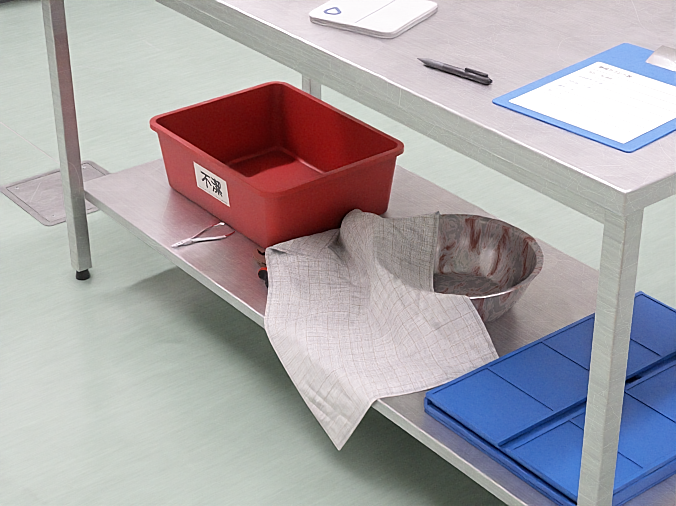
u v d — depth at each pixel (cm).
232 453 266.3
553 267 281.6
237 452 266.6
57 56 294.8
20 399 281.8
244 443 268.9
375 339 259.0
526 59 208.5
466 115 191.3
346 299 266.5
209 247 289.4
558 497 217.9
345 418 251.4
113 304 312.6
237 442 269.2
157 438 270.5
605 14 224.5
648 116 189.8
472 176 366.0
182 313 309.2
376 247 268.2
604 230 181.0
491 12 225.6
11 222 345.7
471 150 198.6
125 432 272.2
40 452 267.0
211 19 242.8
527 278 258.9
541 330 261.7
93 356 294.9
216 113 316.4
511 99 195.1
